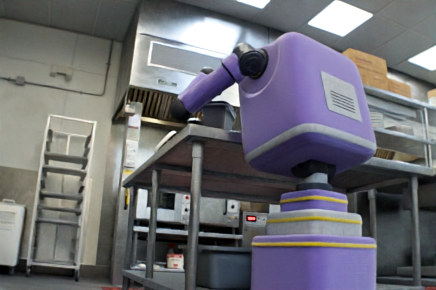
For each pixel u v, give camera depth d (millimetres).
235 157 1903
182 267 4312
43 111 4769
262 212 5010
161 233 4256
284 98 1292
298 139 1230
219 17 4612
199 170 1523
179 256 4288
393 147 3309
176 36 4321
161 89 4085
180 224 4411
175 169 2153
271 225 1341
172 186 2811
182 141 1563
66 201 4626
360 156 1352
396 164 1859
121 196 4120
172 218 4282
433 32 4621
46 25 5012
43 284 3242
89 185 4781
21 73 4763
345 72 1437
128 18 4845
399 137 3030
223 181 2531
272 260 1244
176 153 1889
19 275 3753
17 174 4471
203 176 2261
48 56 4952
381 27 4658
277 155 1317
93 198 4765
